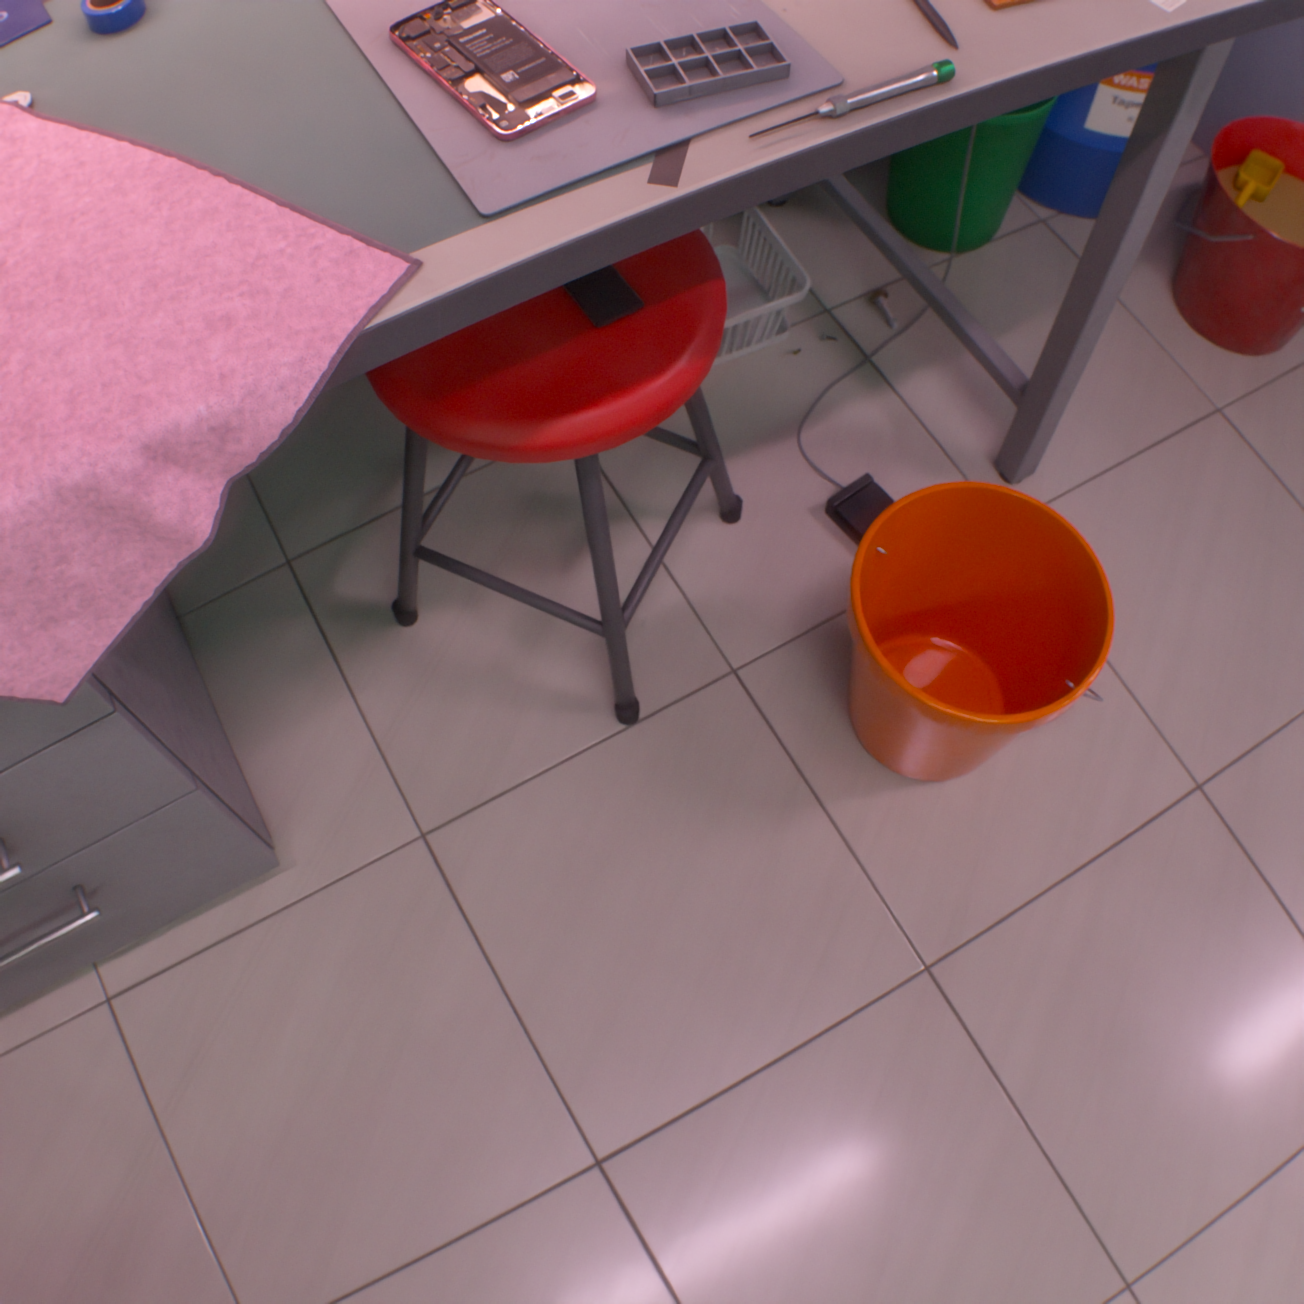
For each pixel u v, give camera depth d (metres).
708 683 1.377
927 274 1.446
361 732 1.354
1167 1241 1.107
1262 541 1.451
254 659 1.394
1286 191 1.476
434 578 1.436
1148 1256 1.102
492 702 1.368
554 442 0.934
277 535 1.464
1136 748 1.335
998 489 1.156
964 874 1.277
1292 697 1.359
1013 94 0.710
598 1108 1.180
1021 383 1.374
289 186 0.657
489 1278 1.109
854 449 1.508
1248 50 1.565
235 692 1.376
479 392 0.939
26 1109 1.172
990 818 1.303
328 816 1.312
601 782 1.327
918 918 1.258
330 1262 1.114
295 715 1.363
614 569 1.151
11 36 0.735
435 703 1.368
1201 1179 1.132
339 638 1.404
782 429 1.521
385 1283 1.106
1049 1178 1.140
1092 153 1.564
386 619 1.413
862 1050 1.201
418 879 1.282
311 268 0.626
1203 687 1.366
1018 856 1.285
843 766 1.331
